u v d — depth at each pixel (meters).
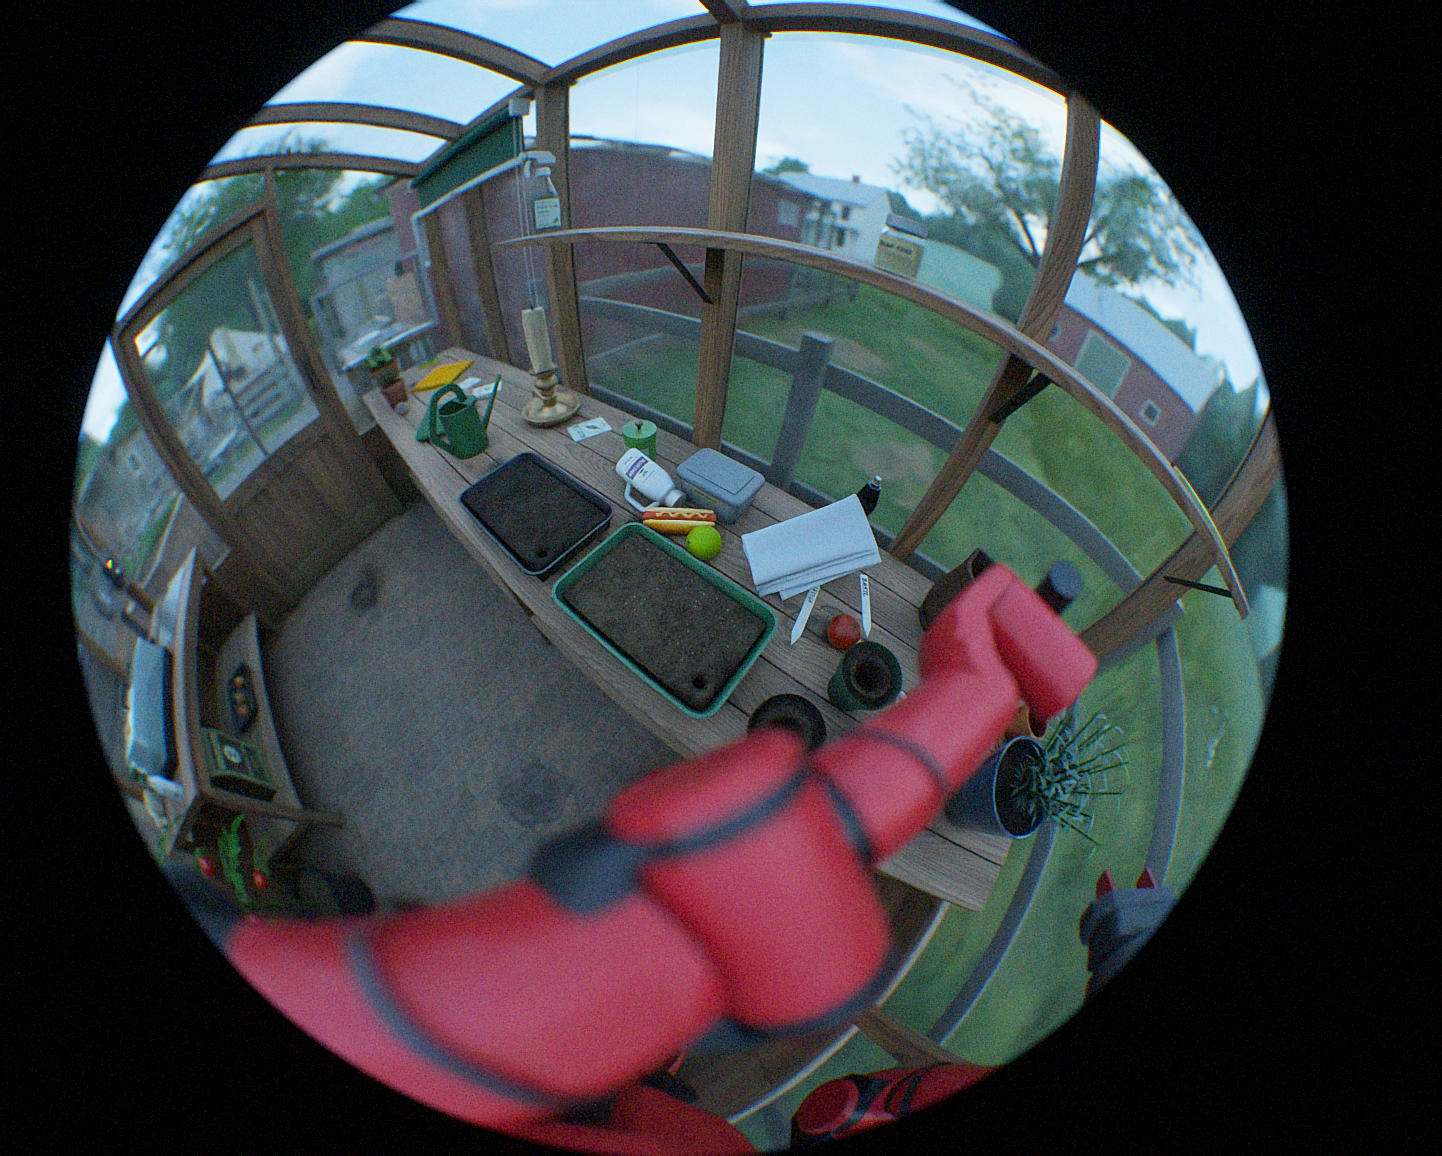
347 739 1.003
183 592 0.480
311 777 0.835
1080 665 0.129
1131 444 0.158
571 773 1.090
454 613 1.450
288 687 1.060
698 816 0.082
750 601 0.598
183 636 0.387
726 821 0.081
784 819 0.084
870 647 0.510
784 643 0.602
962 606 0.180
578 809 1.011
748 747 0.115
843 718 0.517
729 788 0.087
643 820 0.086
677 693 0.511
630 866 0.081
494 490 0.759
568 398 1.053
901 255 0.275
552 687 1.288
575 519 0.707
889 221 0.258
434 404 0.741
